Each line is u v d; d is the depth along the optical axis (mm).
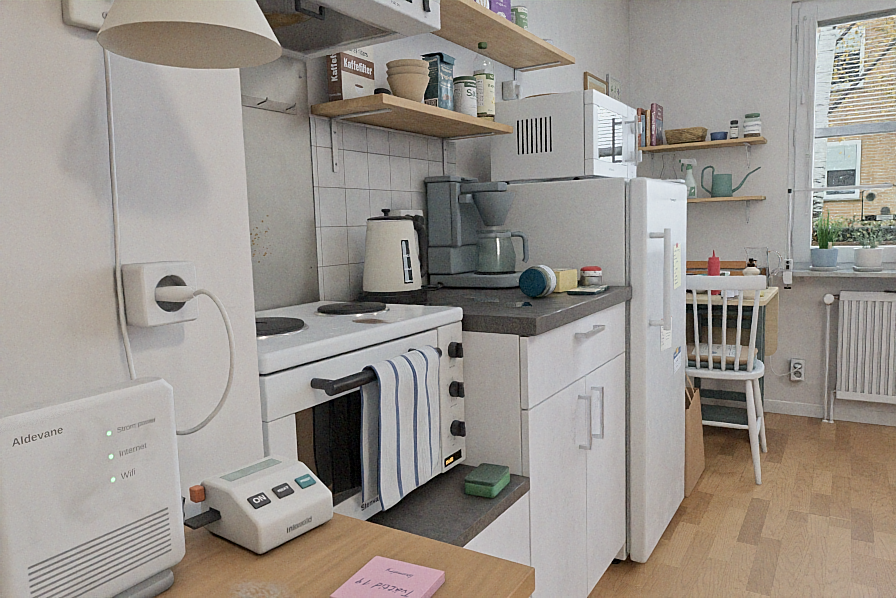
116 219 665
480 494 1266
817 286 3421
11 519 500
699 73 3613
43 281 620
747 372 2668
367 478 1081
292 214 1542
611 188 1903
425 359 1147
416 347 1248
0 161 586
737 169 3563
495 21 1928
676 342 2238
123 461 576
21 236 603
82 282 652
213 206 783
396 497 1083
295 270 1556
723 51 3537
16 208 598
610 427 1828
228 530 688
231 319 811
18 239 601
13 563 502
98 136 661
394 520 1177
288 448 968
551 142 2012
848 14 3236
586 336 1553
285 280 1529
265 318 1212
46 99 618
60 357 636
